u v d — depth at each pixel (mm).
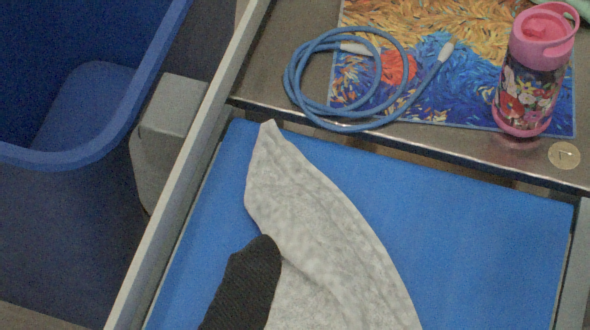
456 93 1330
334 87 1318
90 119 2187
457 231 1226
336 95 1312
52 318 1960
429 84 1334
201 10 1718
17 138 2076
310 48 1331
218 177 1234
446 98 1325
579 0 1403
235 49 1259
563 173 1284
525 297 1189
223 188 1227
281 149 1247
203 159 1250
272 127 1269
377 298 1159
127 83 2244
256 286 1134
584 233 1245
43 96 2150
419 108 1313
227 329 1114
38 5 2044
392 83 1329
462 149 1289
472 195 1253
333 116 1297
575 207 1412
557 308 1202
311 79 1323
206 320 1113
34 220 1574
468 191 1256
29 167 1369
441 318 1166
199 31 1750
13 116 2041
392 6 1396
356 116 1289
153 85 1477
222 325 1115
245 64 1326
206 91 1286
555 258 1219
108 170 1484
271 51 1340
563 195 1397
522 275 1204
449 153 1285
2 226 1632
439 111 1313
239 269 1143
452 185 1258
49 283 1795
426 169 1272
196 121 1199
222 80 1237
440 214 1236
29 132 2122
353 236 1200
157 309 1139
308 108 1291
